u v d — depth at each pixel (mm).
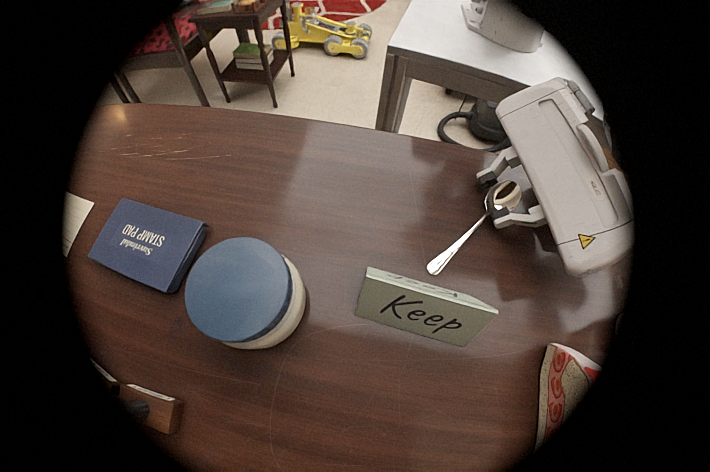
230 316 154
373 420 183
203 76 1556
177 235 225
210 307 155
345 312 218
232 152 292
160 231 226
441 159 297
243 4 916
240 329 150
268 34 1810
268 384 192
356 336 210
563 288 232
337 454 172
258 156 290
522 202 275
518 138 234
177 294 219
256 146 297
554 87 215
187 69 1130
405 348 207
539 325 216
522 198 277
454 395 191
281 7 1160
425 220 260
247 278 164
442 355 205
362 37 1606
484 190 280
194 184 271
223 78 1280
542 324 217
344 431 179
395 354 205
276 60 1358
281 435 176
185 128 310
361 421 183
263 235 247
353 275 233
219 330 150
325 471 166
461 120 1419
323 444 175
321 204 265
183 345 201
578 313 221
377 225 256
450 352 206
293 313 183
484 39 428
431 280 233
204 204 261
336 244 246
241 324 152
